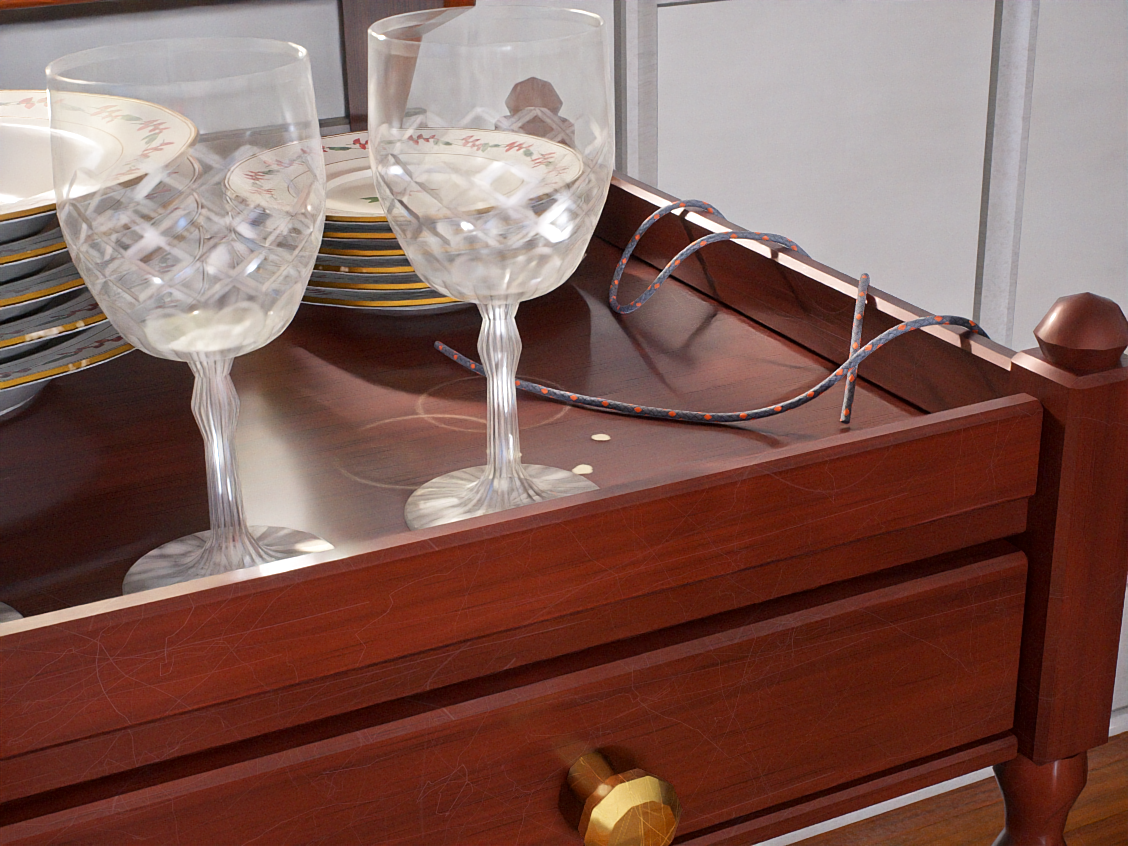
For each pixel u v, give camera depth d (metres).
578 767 0.507
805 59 1.383
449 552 0.467
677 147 1.358
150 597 0.438
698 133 1.362
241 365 0.697
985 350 0.593
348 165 0.813
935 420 0.534
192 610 0.439
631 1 1.280
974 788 1.710
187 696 0.447
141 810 0.450
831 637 0.538
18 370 0.590
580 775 0.505
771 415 0.621
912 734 0.569
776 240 0.710
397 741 0.478
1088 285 1.604
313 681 0.465
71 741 0.438
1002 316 1.550
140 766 0.455
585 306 0.756
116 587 0.519
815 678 0.540
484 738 0.491
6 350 0.621
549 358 0.695
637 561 0.496
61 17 1.121
